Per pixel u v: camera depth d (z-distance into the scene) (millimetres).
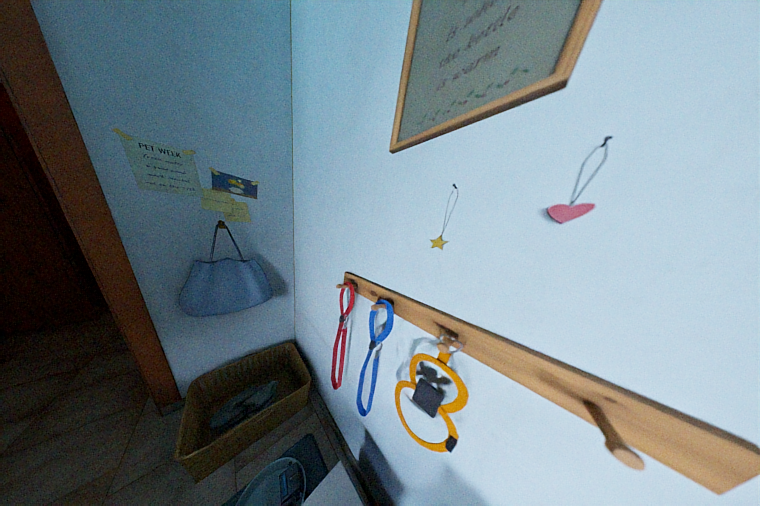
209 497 556
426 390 281
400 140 318
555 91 173
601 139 156
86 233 480
